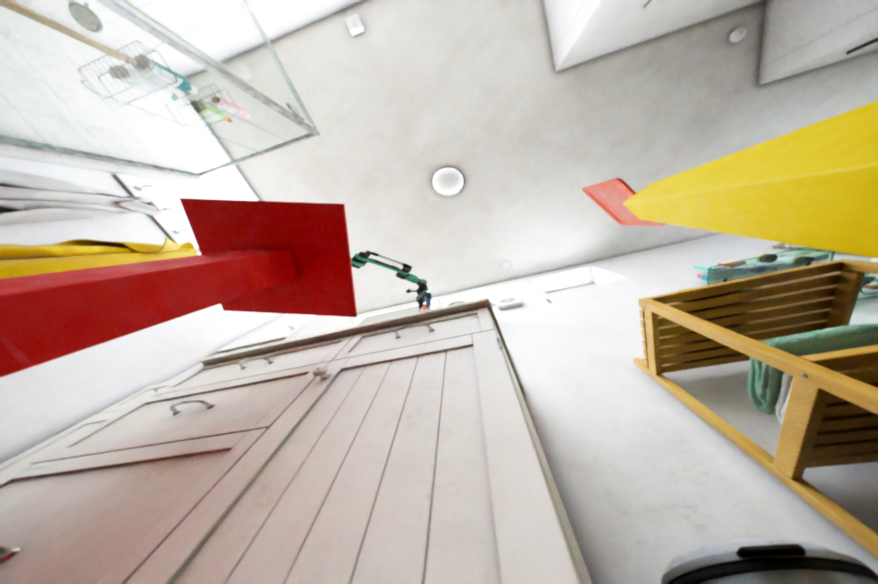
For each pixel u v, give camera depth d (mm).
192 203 636
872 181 273
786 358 380
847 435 428
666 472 548
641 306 683
